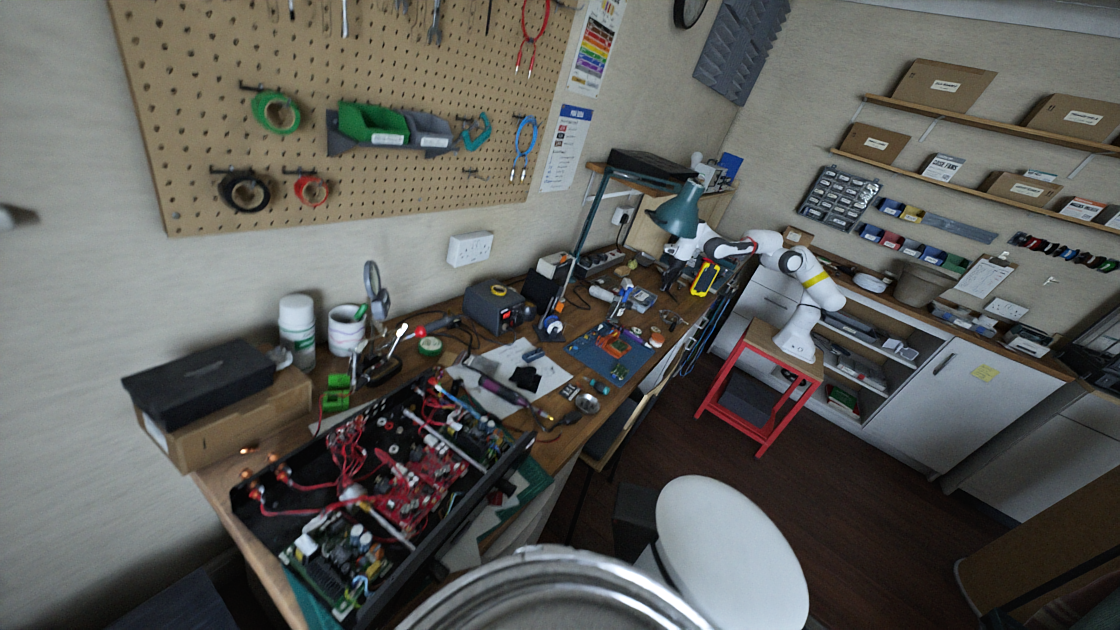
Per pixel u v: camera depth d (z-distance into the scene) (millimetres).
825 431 2664
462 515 648
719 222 3290
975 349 2237
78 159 546
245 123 639
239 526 624
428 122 880
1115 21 2070
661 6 1464
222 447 691
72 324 624
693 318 1756
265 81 633
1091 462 2103
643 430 2159
